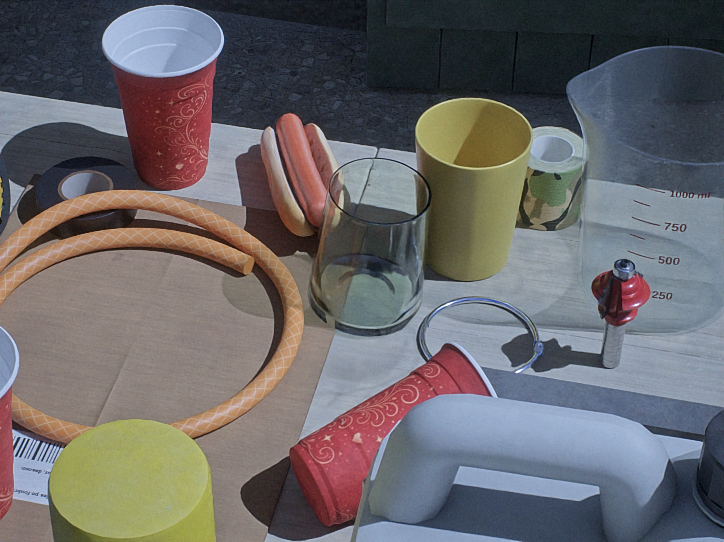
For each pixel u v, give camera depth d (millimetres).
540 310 1116
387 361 1080
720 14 2567
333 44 2826
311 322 1099
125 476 682
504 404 657
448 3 2576
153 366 1068
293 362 1072
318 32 2851
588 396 1025
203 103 1159
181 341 1085
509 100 2719
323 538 974
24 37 2828
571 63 2667
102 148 1234
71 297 1113
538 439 648
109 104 2696
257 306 1109
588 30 2596
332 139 2638
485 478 706
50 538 967
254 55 2800
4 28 2846
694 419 1012
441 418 655
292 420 1036
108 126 1254
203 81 1143
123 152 1231
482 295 1126
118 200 1140
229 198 1195
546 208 1161
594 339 1097
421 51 2665
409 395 967
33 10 2886
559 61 2665
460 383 965
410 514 685
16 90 2719
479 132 1130
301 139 1190
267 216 1176
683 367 1080
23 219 1170
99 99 2705
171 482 680
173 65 1196
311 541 973
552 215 1165
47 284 1122
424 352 1082
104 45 1140
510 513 693
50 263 1129
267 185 1206
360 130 2656
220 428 1030
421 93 2729
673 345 1094
